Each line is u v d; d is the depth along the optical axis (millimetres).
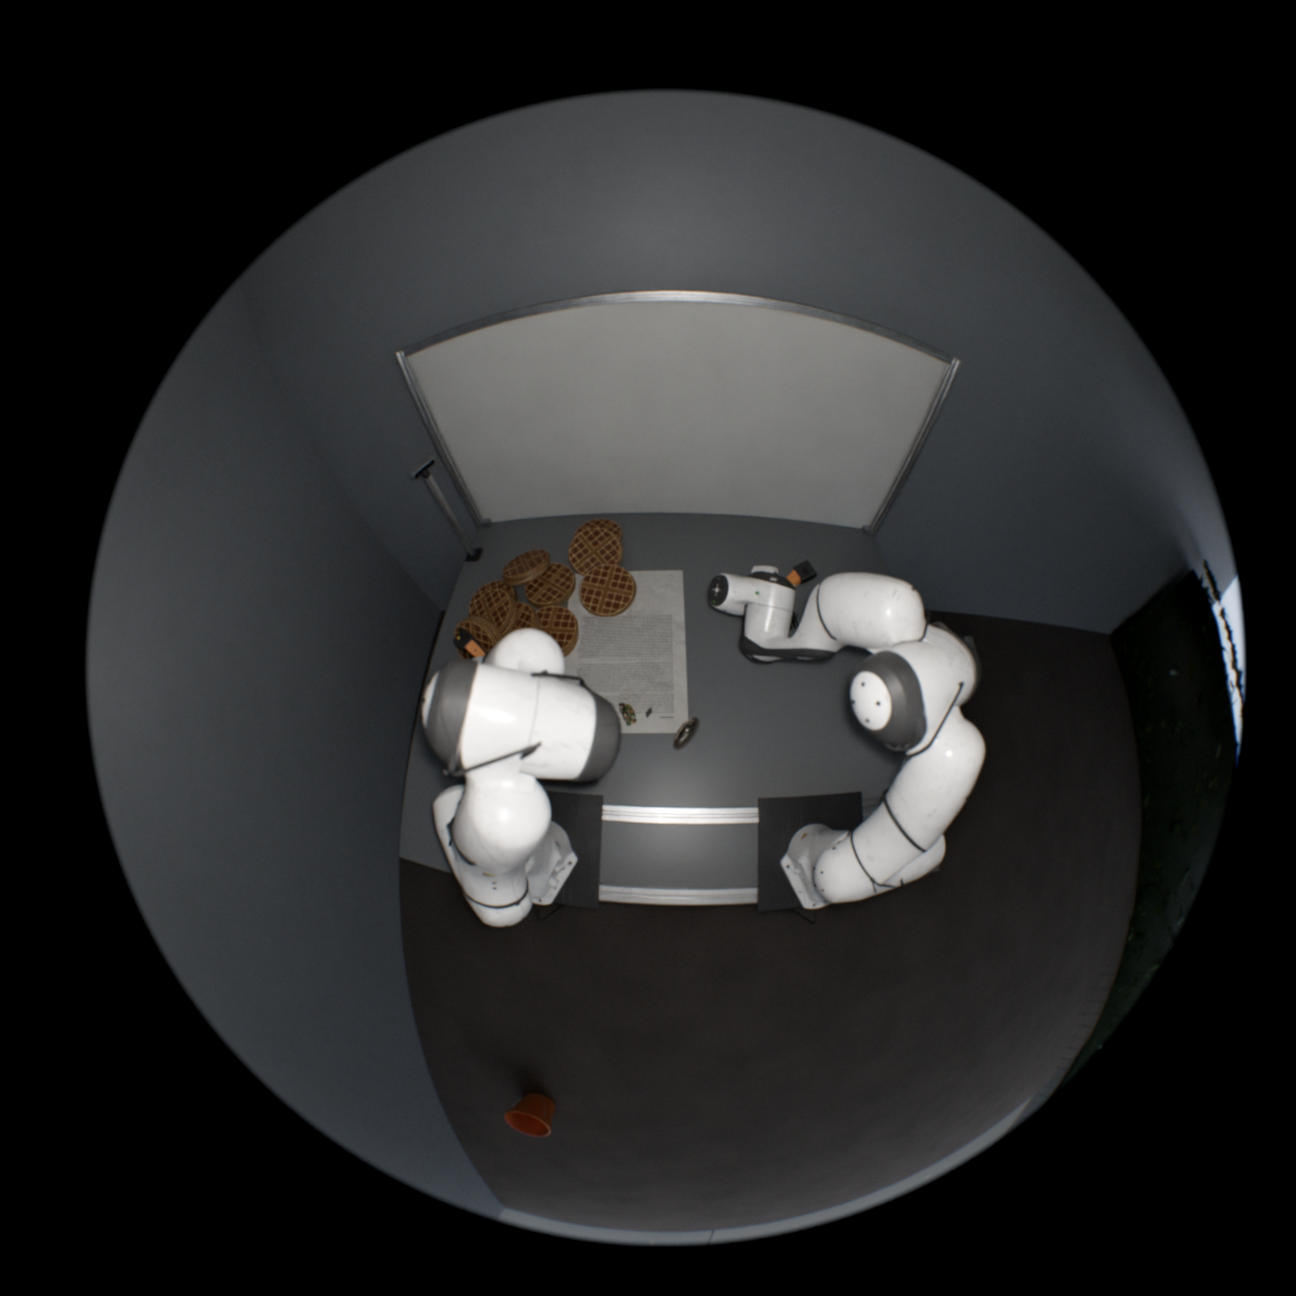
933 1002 1063
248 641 703
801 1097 872
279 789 807
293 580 926
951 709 329
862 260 428
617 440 1012
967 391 731
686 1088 983
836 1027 1111
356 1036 568
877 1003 1145
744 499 1229
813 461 1034
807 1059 1026
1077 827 1345
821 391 787
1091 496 824
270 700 821
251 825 605
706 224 416
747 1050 1100
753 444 1004
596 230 428
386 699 1619
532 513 1302
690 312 610
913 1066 824
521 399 841
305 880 806
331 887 949
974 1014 912
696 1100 932
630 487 1199
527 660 405
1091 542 1108
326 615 1156
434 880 1491
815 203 276
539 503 1256
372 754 1463
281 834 755
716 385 819
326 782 1100
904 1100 646
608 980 1315
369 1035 654
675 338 686
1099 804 1362
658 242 481
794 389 798
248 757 668
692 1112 879
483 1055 1014
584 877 776
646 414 922
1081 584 1510
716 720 984
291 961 503
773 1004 1227
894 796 401
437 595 2013
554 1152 590
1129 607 1516
